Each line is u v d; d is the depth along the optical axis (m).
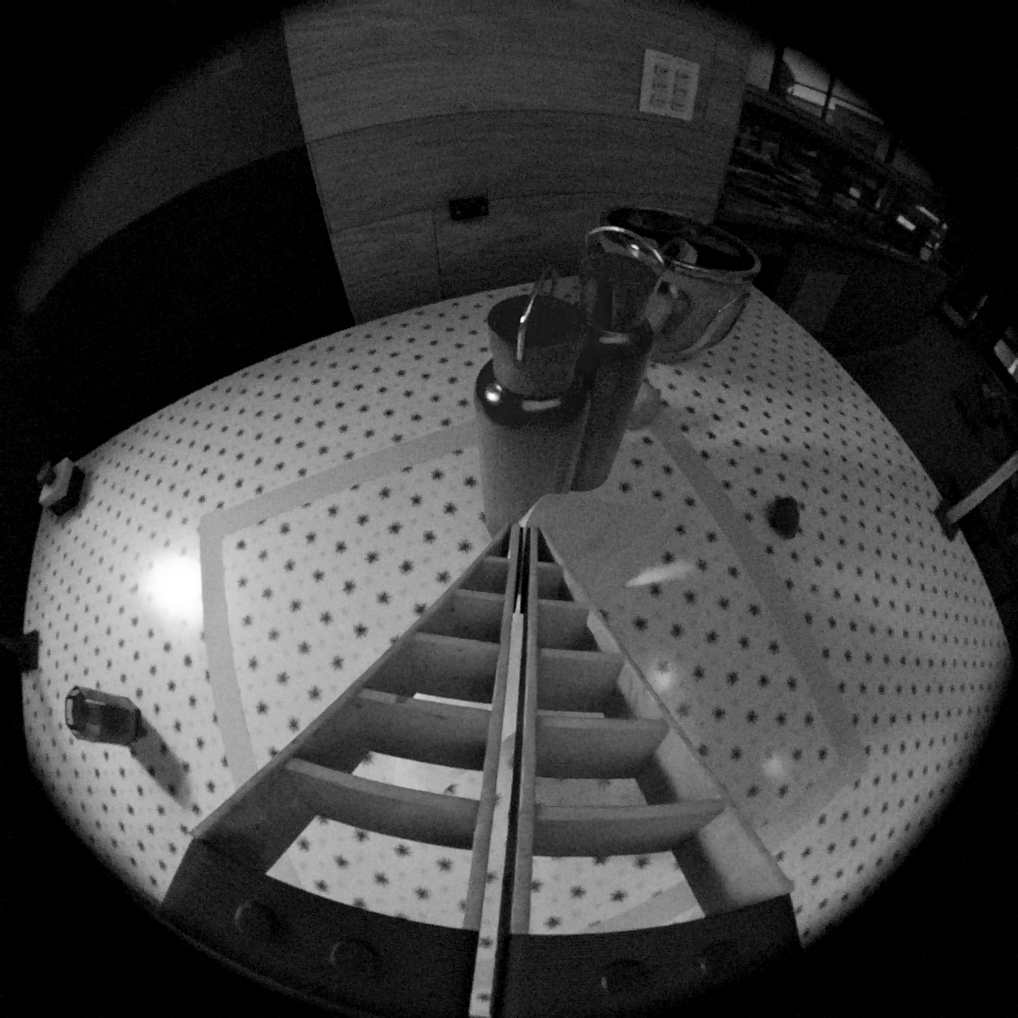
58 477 0.369
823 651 0.302
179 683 0.293
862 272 1.182
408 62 0.288
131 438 0.468
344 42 0.233
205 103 0.540
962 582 0.314
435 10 0.224
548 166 0.488
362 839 0.236
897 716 0.248
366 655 0.321
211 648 0.315
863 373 1.839
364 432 0.447
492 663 0.065
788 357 0.534
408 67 0.295
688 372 0.499
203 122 0.593
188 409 0.490
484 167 0.466
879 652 0.291
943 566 0.331
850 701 0.270
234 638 0.322
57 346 0.608
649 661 0.314
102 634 0.308
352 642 0.326
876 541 0.360
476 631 0.081
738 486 0.404
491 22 0.256
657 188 0.560
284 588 0.351
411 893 0.212
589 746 0.052
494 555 0.099
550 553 0.099
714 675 0.303
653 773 0.051
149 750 0.250
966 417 1.740
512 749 0.281
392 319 0.566
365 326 0.560
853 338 1.682
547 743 0.052
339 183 0.414
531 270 0.661
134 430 0.477
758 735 0.270
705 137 0.467
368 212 0.470
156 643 0.312
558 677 0.065
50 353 0.577
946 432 1.620
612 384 0.272
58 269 0.556
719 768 0.260
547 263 0.657
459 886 0.218
